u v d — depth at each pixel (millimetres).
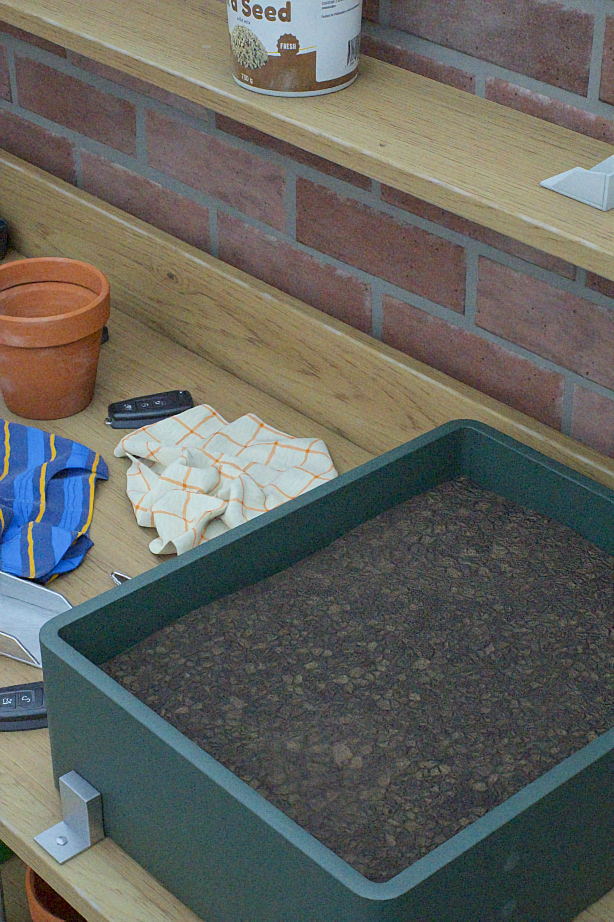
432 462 1329
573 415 1442
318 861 955
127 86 1746
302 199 1603
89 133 1831
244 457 1540
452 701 1134
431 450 1322
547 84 1337
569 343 1414
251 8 1327
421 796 1059
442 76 1416
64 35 1504
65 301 1628
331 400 1567
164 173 1756
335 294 1617
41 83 1866
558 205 1188
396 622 1195
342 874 947
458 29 1383
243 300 1613
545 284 1413
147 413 1579
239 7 1336
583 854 1061
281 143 1600
